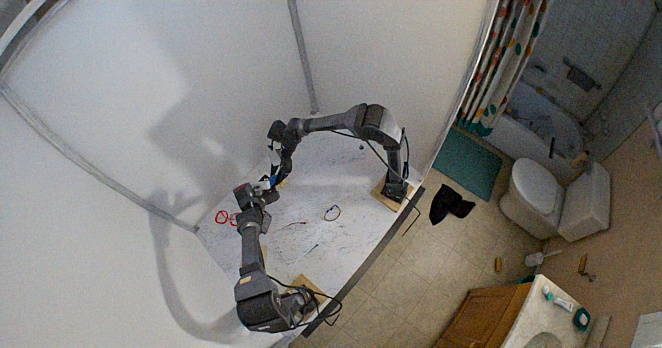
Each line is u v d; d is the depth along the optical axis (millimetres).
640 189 488
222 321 491
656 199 336
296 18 741
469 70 471
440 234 1573
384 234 858
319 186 984
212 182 894
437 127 712
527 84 1742
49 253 155
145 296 321
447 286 1381
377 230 868
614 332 283
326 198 955
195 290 522
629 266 396
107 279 255
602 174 833
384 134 580
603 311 428
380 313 1356
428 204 1698
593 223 769
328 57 820
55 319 98
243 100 804
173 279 471
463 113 1733
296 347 1281
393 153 663
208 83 648
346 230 881
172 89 558
